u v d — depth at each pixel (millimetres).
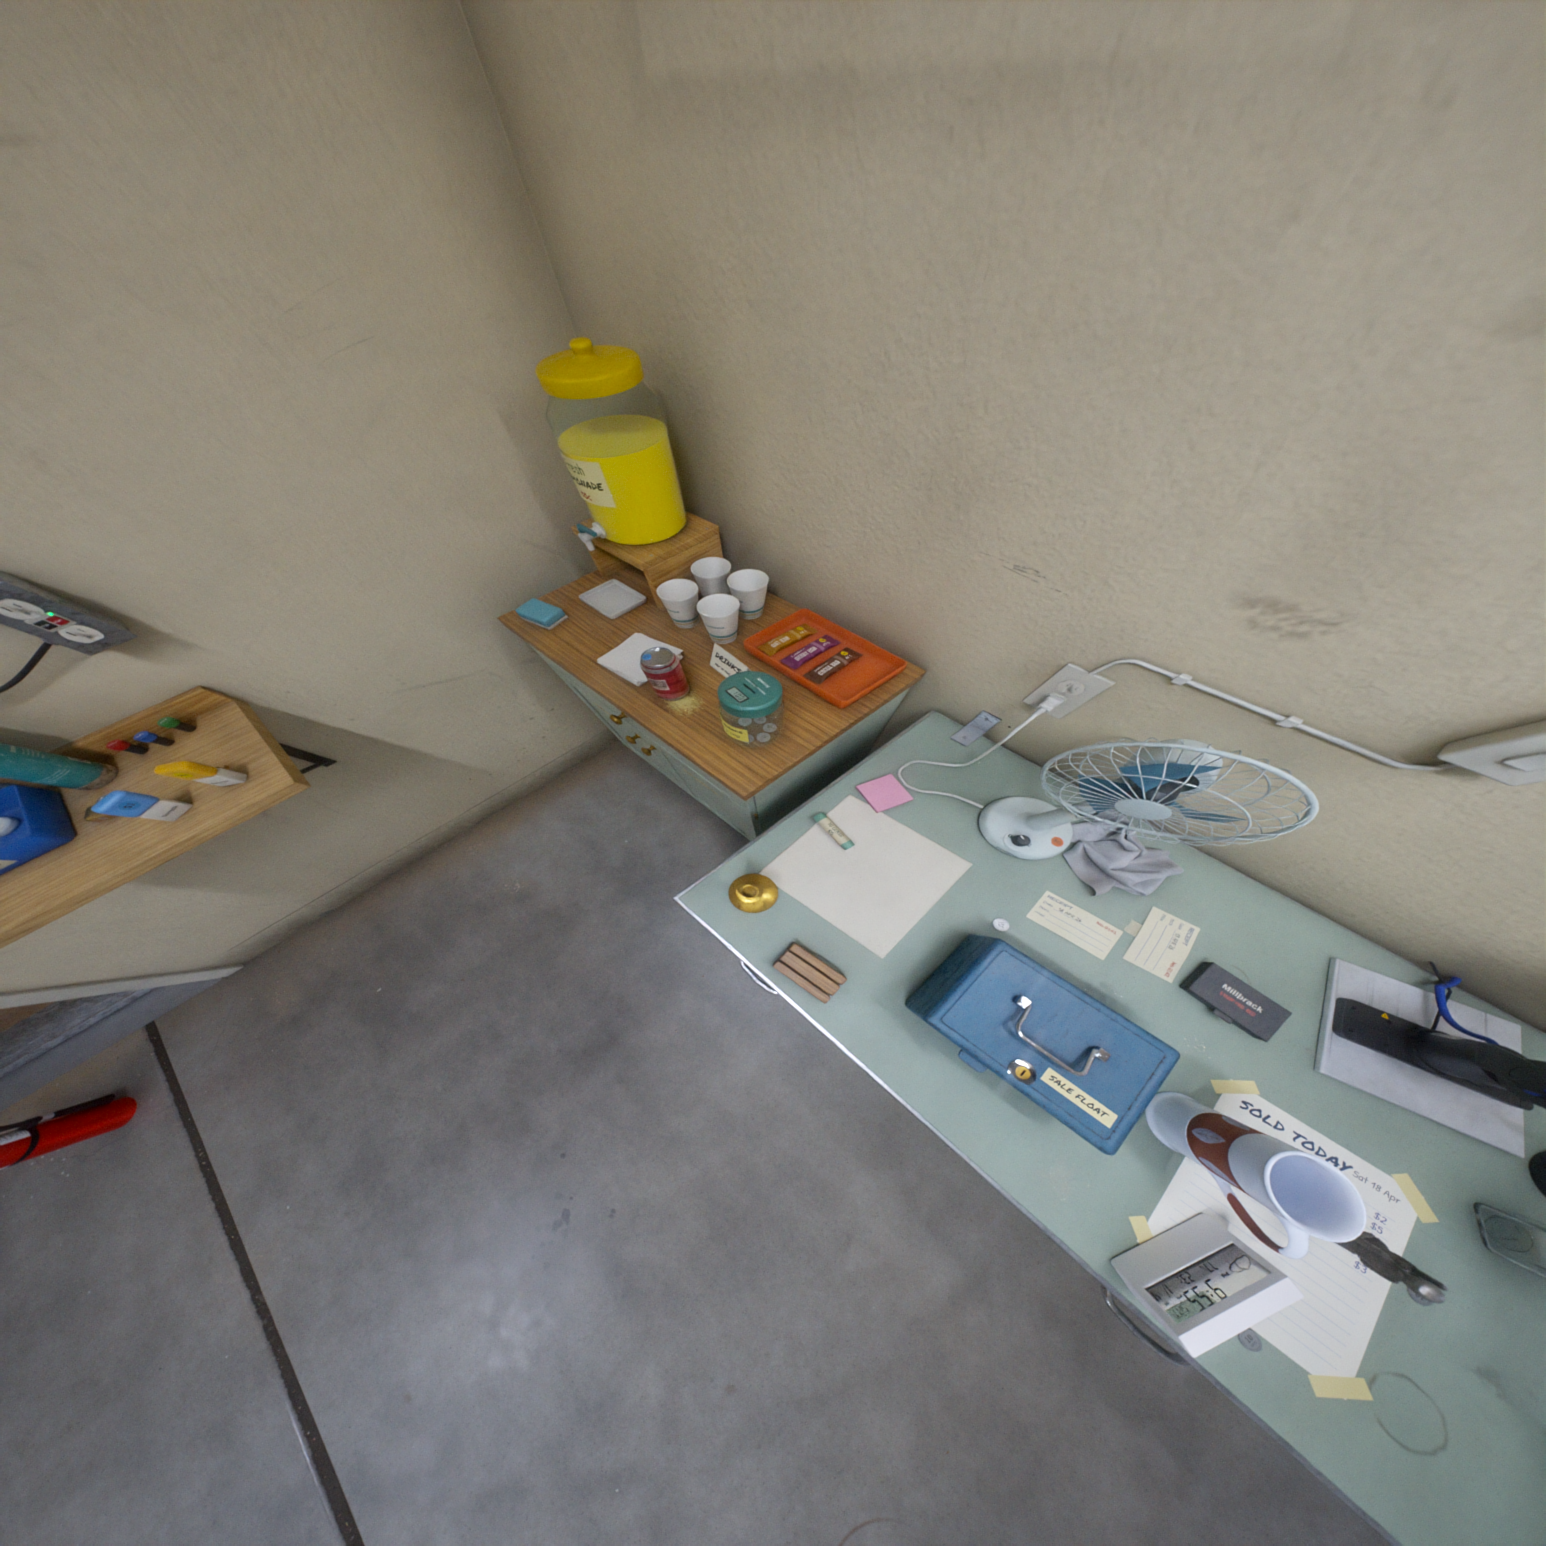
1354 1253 420
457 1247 1035
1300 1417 412
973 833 708
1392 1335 433
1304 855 575
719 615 798
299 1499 869
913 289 377
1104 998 586
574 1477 863
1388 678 380
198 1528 859
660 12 343
